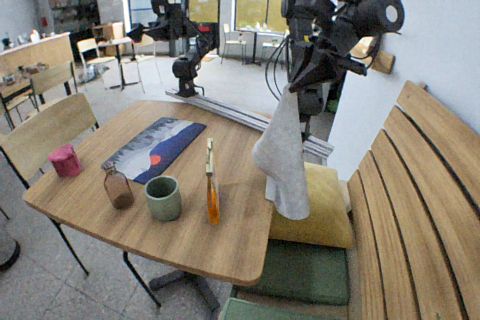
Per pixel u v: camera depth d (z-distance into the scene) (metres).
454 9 0.331
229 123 0.695
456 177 0.347
